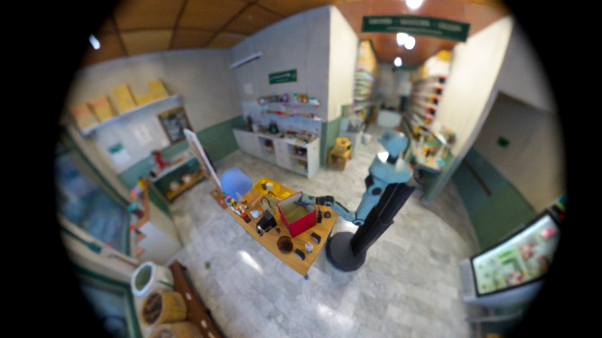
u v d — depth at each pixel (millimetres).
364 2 1014
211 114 2964
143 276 677
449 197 2276
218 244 1688
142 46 846
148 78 1333
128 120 1279
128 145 1400
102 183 969
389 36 1918
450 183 2668
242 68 2781
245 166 3498
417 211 2100
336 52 1848
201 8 783
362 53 2683
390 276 1309
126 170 1447
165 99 1696
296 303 1148
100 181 932
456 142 1491
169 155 2291
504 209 923
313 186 2802
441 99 2171
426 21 766
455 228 1647
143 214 1049
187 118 2416
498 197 1088
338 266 1337
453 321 642
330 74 1953
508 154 985
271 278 1379
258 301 1136
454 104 1609
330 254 1441
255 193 1574
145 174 1848
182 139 2478
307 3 1142
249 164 3575
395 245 1648
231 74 2956
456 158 1450
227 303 1056
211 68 2410
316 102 2272
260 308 1073
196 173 2984
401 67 4693
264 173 3209
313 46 1738
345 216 946
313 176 3078
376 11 1166
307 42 1733
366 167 3344
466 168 2121
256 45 2182
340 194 2592
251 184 1759
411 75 4534
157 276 741
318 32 1545
